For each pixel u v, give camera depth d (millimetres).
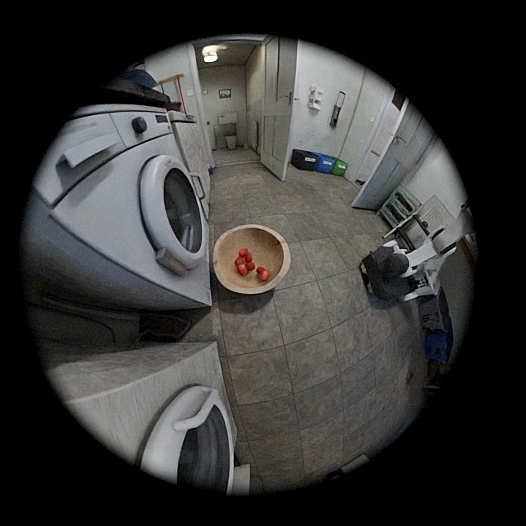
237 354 543
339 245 837
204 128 1011
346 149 1232
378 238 881
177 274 341
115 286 206
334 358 482
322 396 376
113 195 112
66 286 125
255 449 210
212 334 594
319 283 704
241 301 678
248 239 744
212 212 1040
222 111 1572
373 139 662
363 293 643
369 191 851
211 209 1063
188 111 719
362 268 703
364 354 450
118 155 95
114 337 343
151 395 97
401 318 488
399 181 603
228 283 535
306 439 218
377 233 915
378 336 482
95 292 212
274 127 890
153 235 222
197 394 176
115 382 64
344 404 309
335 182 1422
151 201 191
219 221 977
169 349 356
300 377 459
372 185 770
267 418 344
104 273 146
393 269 415
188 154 495
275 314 637
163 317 631
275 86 414
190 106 661
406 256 378
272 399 408
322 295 668
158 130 181
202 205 806
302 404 370
